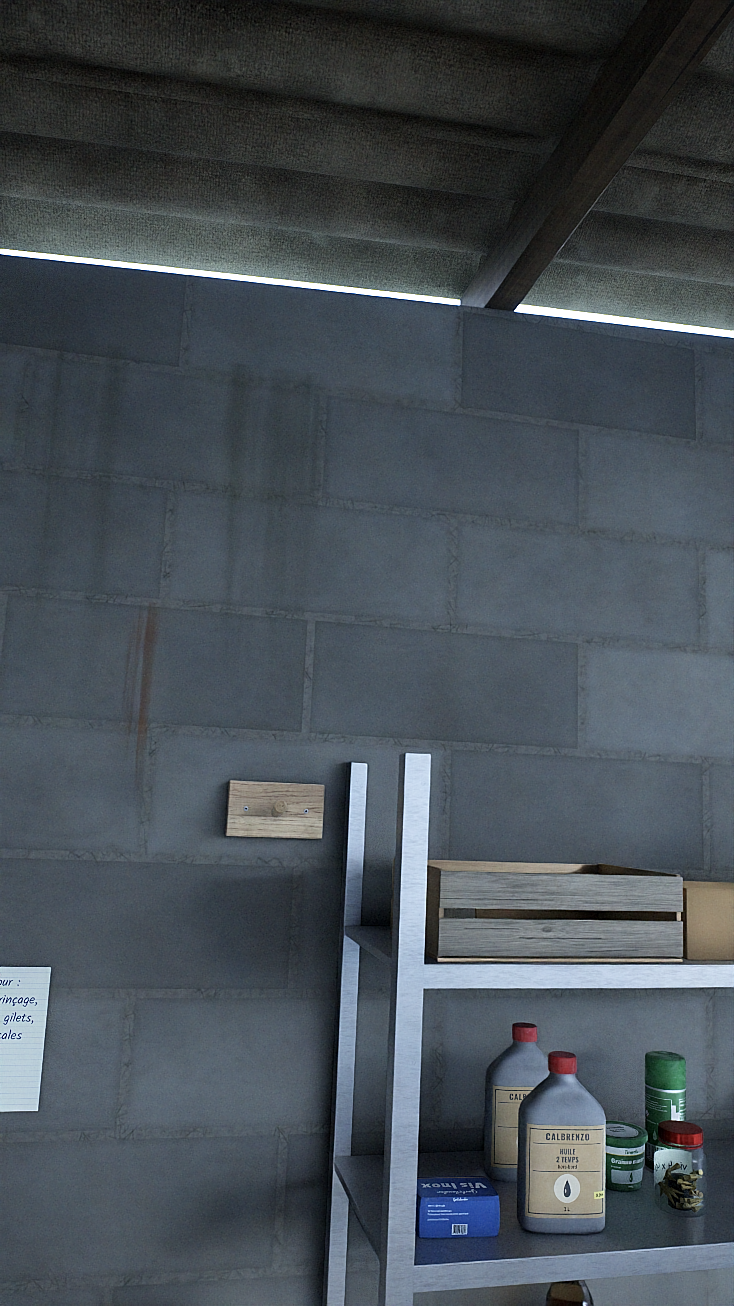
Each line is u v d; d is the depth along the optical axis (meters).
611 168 1.415
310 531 1.659
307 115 1.524
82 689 1.529
